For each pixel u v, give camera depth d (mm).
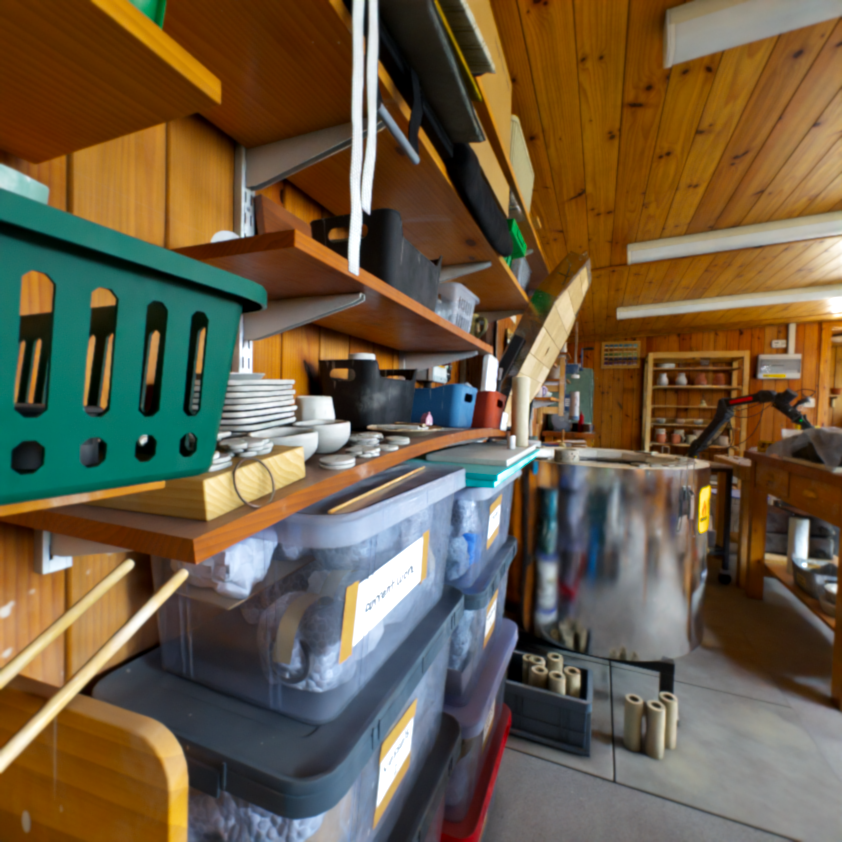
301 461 430
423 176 730
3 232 143
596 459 2153
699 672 1735
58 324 161
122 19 261
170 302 200
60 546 438
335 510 427
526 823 1086
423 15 461
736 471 2665
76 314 166
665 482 1455
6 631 427
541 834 1059
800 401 2272
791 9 874
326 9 427
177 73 299
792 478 1978
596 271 2690
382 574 499
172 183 573
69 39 273
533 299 1573
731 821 1106
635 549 1455
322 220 709
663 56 1011
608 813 1119
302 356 834
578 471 1503
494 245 992
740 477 2586
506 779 1214
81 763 247
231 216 665
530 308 1577
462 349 1139
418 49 514
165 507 334
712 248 2152
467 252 1080
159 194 557
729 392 4748
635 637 1463
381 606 506
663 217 1988
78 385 170
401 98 567
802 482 1880
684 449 4919
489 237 944
